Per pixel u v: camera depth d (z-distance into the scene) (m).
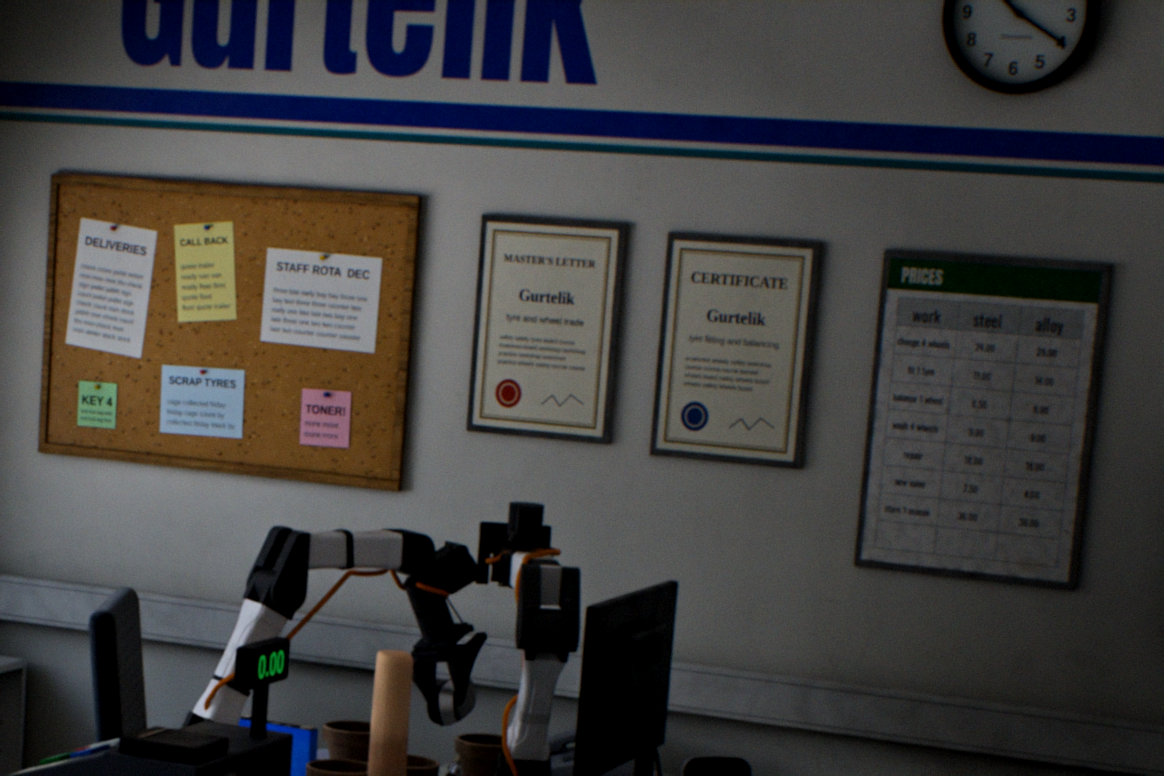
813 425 5.864
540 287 6.062
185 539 6.514
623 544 6.071
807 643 5.928
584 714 5.260
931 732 5.793
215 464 6.436
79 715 6.692
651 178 5.943
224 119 6.339
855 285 5.791
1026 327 5.645
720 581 5.991
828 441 5.856
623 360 6.019
